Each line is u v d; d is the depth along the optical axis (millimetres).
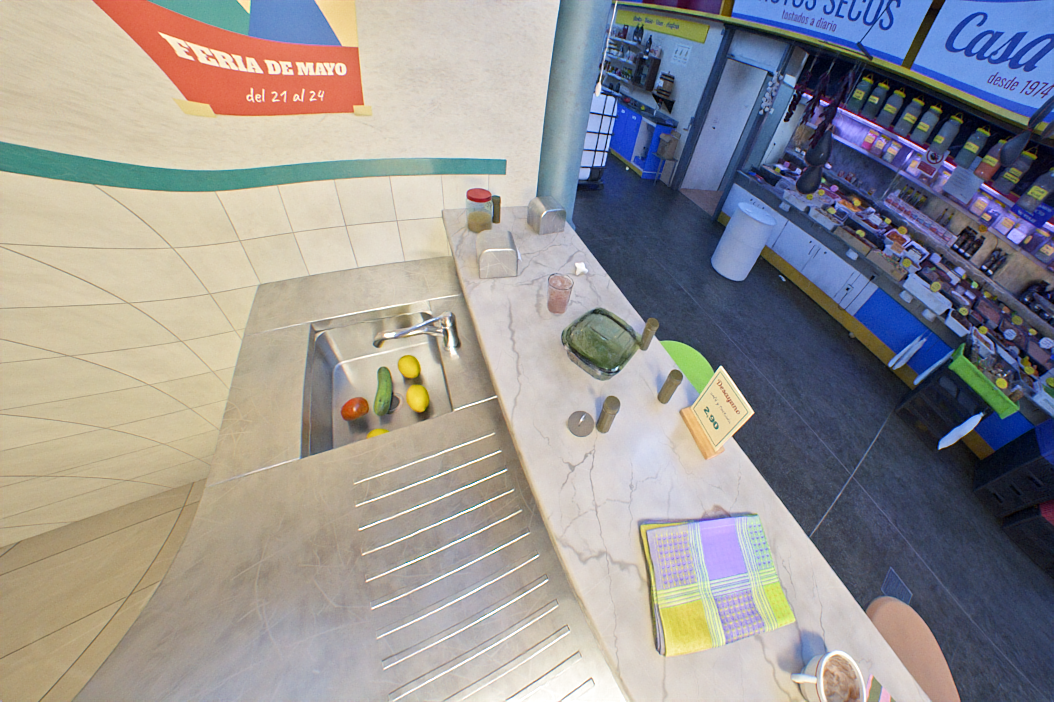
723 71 4292
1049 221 2049
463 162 896
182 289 612
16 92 414
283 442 517
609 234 3446
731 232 3252
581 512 466
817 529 1659
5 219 467
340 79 591
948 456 2433
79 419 666
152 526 840
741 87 4663
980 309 2699
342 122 653
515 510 589
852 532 1692
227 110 493
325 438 661
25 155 439
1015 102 1736
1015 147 1715
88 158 453
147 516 851
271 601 358
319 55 535
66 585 757
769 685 353
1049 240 2452
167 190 507
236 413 509
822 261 3584
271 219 670
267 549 396
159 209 517
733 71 4378
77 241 500
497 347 641
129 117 447
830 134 2975
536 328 710
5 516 744
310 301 764
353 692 329
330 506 482
